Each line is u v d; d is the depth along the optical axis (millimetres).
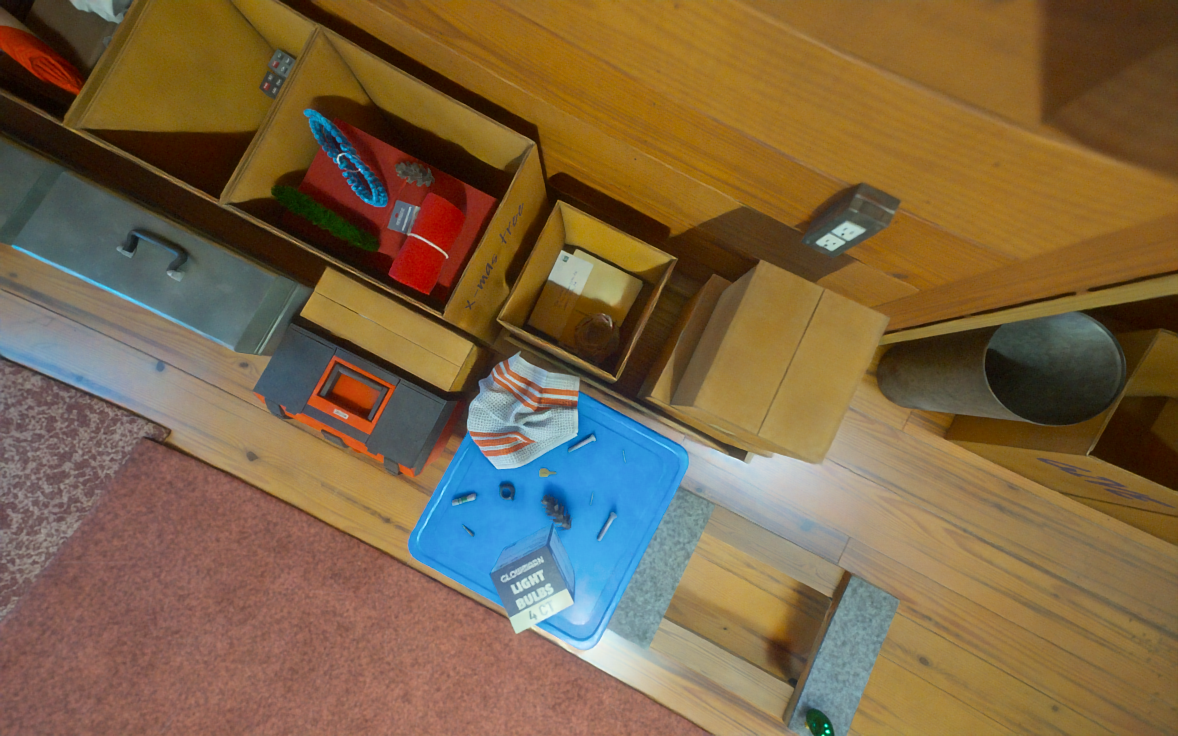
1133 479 805
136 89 761
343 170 779
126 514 1041
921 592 1048
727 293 697
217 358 1072
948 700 1035
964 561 1052
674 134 613
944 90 399
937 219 534
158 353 1072
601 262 960
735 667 939
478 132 775
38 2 835
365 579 1038
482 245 713
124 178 1095
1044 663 1041
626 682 1033
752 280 571
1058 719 1035
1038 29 341
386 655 1029
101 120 743
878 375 1064
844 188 554
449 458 1060
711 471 1061
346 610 1034
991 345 949
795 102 474
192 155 864
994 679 1038
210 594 1036
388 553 1047
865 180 527
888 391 1044
